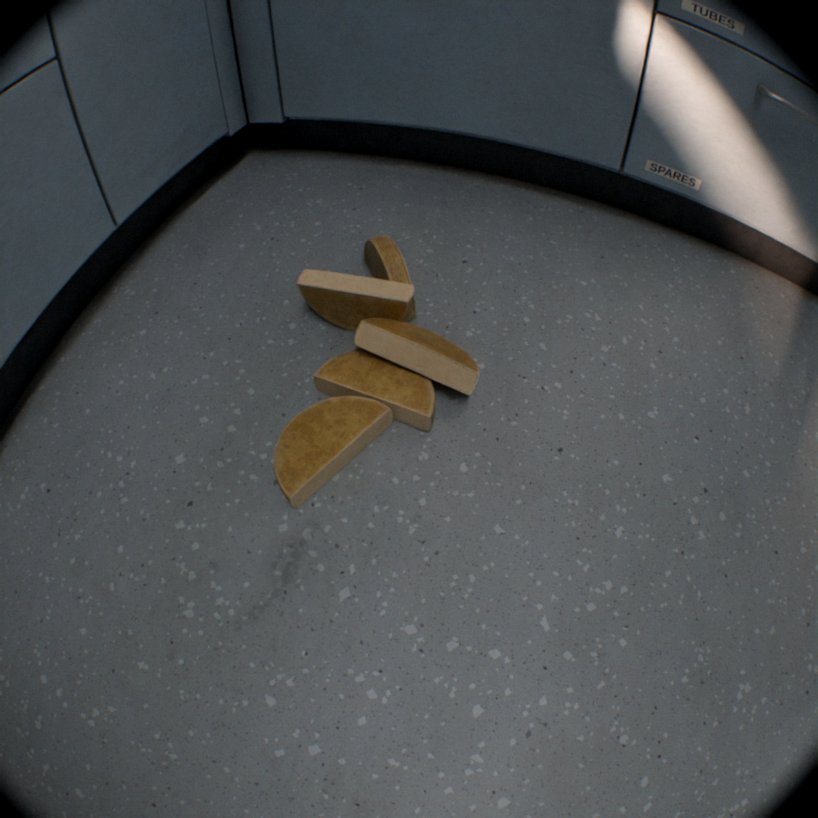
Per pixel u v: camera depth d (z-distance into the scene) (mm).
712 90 455
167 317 636
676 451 508
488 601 431
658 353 587
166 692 378
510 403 546
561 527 467
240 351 595
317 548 461
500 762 347
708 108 483
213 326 621
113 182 544
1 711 334
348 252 693
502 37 529
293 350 593
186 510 482
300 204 773
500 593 434
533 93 594
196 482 499
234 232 737
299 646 410
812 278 662
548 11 467
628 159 622
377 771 347
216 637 412
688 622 402
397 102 682
